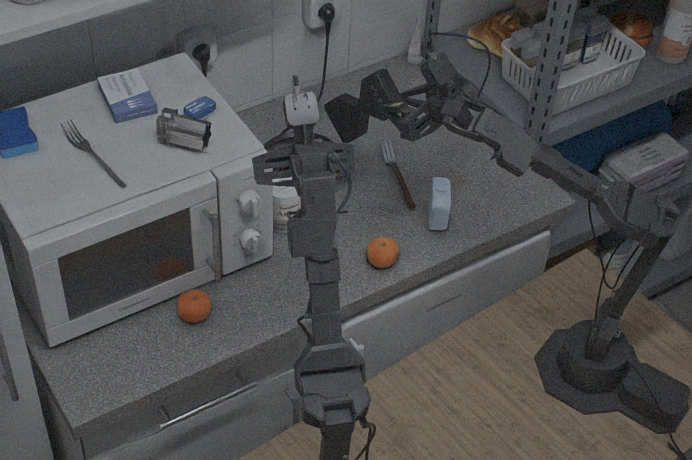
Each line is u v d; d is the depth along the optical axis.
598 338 2.115
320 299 1.629
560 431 2.155
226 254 2.145
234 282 2.191
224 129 2.090
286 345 2.214
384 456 2.100
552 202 2.383
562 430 2.156
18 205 1.932
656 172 2.945
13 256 2.024
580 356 2.178
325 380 1.660
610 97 2.607
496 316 2.347
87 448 2.075
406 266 2.239
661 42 2.688
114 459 2.144
